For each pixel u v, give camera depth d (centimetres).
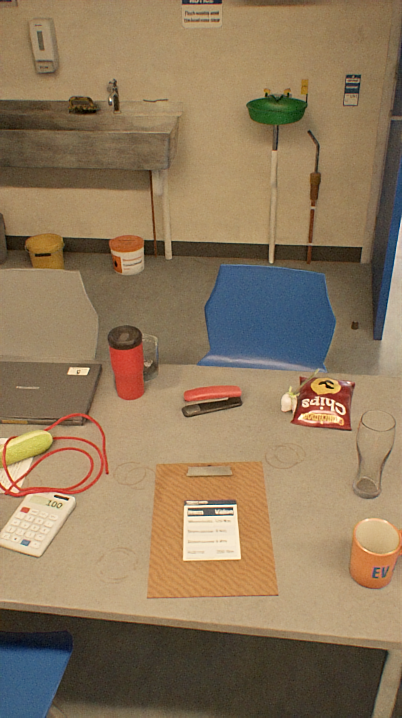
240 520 127.1
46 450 145.6
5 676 130.6
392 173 294.4
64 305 209.8
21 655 134.0
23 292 209.5
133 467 140.5
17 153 329.1
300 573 117.0
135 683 175.9
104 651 183.8
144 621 111.7
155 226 386.4
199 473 137.3
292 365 213.3
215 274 374.4
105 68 339.3
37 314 212.7
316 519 127.3
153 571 117.7
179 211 379.0
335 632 107.3
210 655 182.1
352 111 335.5
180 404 158.2
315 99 334.5
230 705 170.4
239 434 148.6
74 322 212.0
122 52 333.8
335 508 129.5
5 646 136.4
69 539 124.6
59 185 379.6
